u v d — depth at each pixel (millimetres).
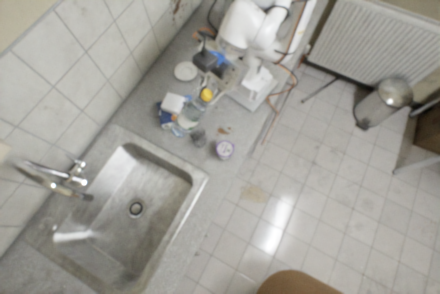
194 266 1601
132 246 966
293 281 1271
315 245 1646
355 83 2094
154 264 788
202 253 1629
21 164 545
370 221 1701
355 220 1704
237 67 539
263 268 1596
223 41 519
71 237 899
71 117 793
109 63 835
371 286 1558
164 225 995
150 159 1069
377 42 1581
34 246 807
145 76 1056
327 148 1898
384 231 1677
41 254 802
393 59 1627
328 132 1947
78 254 847
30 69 601
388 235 1668
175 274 780
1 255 794
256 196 1765
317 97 2065
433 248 1638
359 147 1901
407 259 1614
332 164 1851
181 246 810
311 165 1849
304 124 1973
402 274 1582
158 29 997
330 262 1608
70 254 818
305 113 2010
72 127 817
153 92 1027
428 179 1808
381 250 1634
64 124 780
